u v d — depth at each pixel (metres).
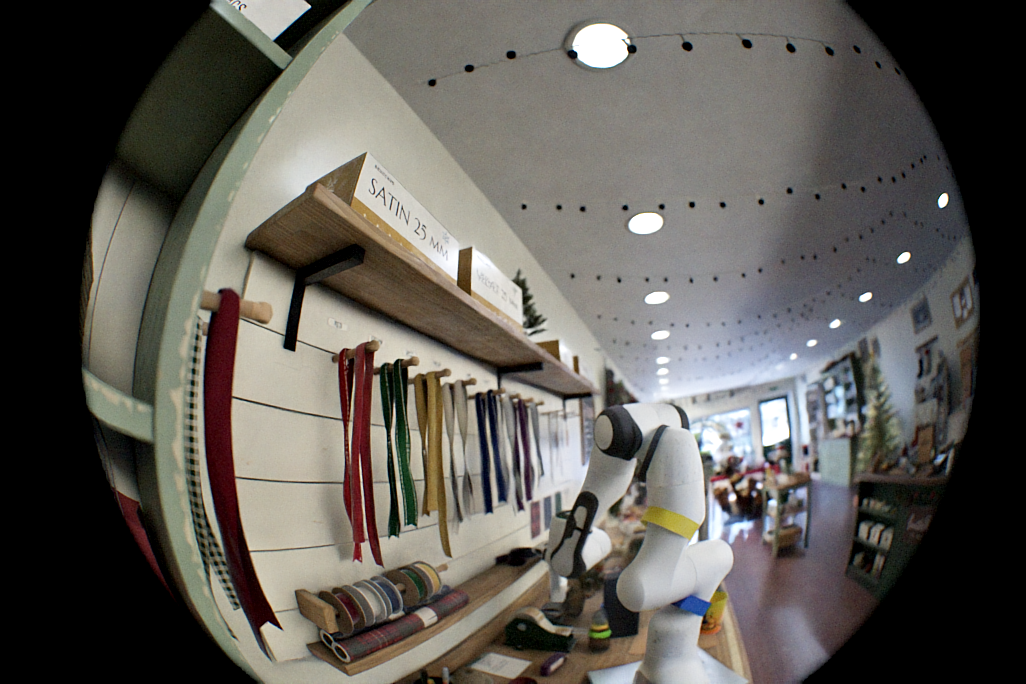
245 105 0.196
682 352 3.844
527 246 1.703
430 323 0.759
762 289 2.233
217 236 0.144
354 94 0.659
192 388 0.214
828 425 4.892
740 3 0.484
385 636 0.360
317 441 0.482
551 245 1.702
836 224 1.381
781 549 2.499
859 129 0.741
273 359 0.432
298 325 0.483
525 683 0.501
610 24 0.645
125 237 0.181
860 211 1.224
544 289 1.901
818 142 0.895
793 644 0.831
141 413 0.083
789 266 1.884
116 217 0.154
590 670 0.556
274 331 0.444
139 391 0.145
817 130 0.841
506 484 0.958
